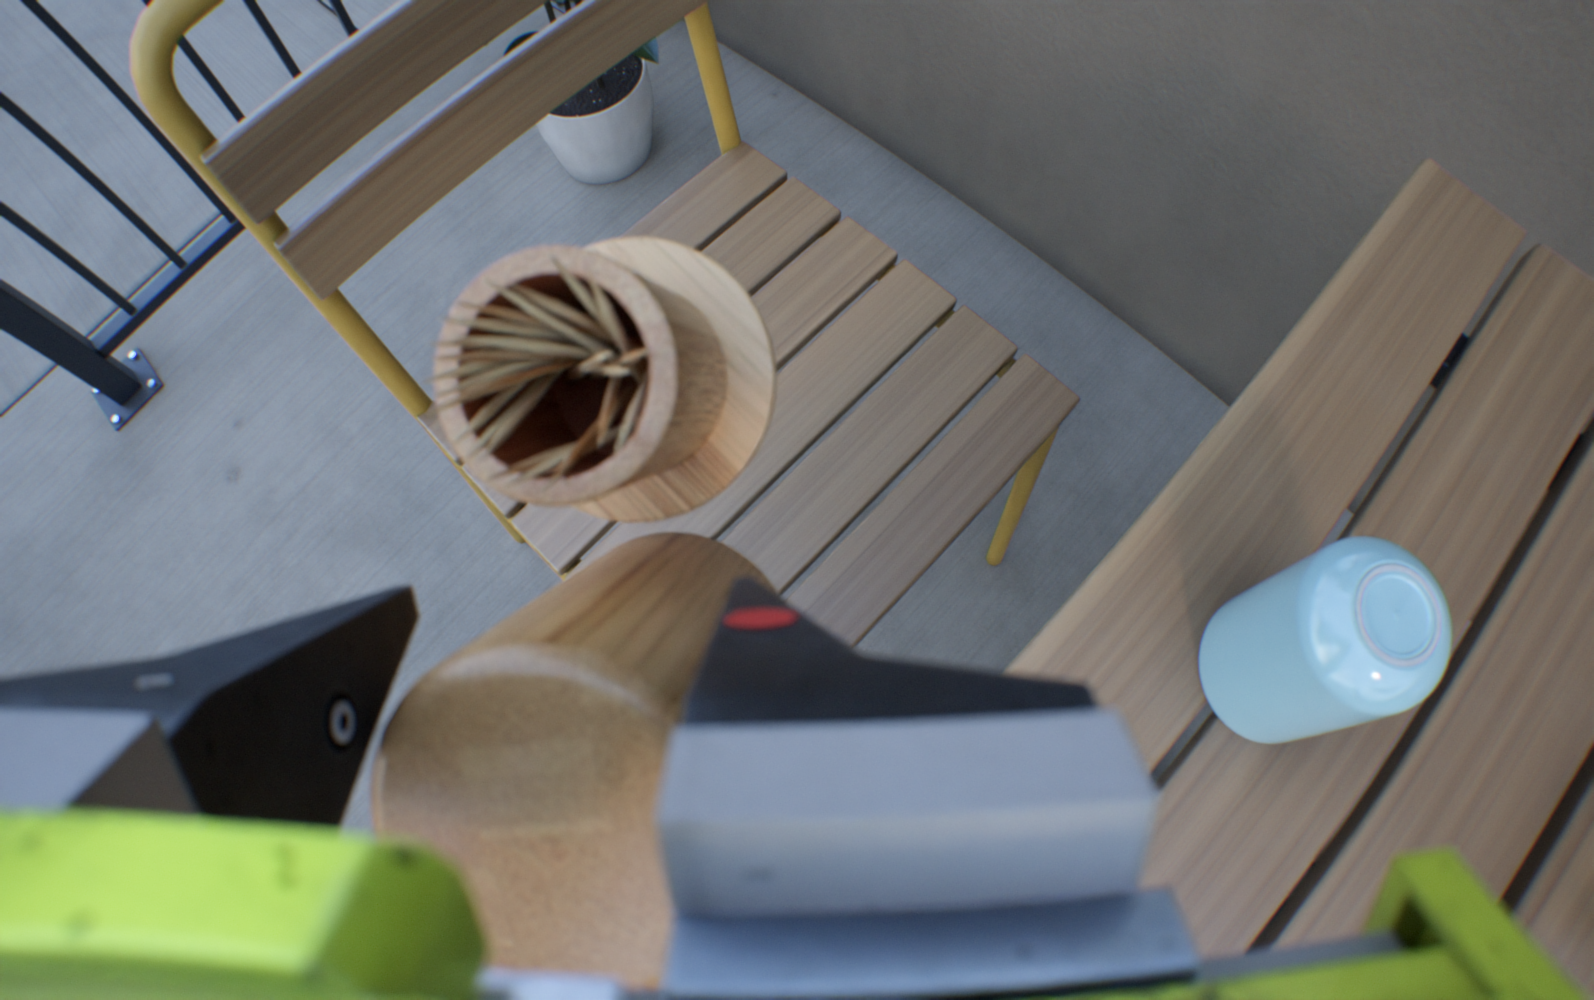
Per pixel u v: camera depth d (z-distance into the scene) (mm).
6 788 64
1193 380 1229
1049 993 60
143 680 85
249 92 1481
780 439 714
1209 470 405
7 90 1520
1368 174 777
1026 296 1277
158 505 1205
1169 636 381
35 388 1283
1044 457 825
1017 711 77
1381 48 676
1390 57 675
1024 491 903
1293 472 404
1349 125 755
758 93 1416
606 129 1226
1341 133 768
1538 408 413
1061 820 63
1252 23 753
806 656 93
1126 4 844
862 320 748
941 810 63
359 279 1320
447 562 1166
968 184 1289
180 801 77
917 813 62
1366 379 420
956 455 707
